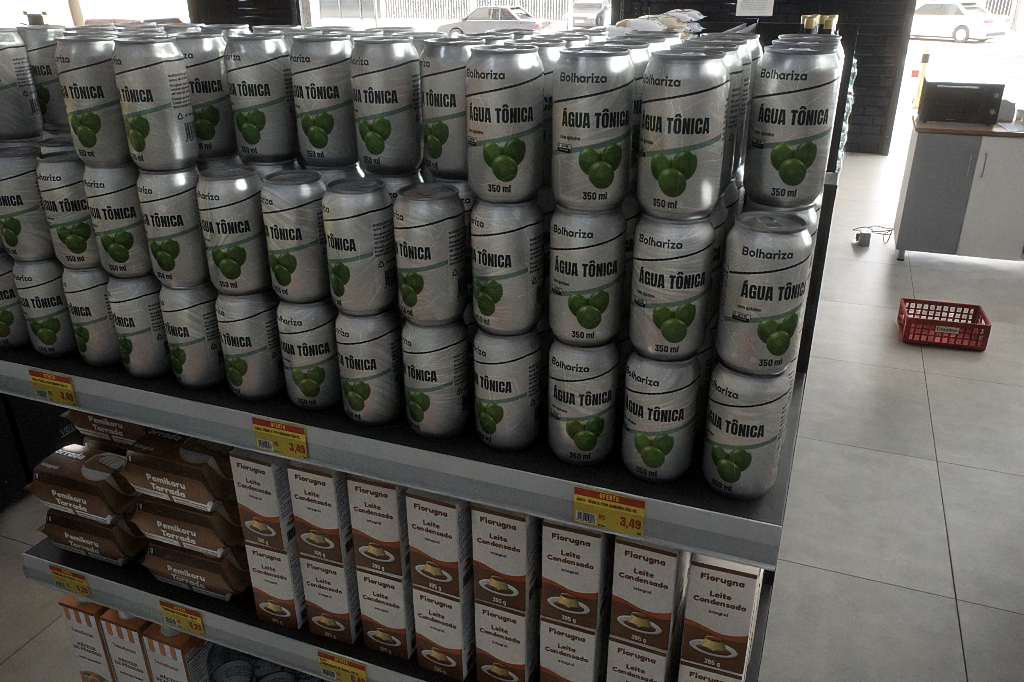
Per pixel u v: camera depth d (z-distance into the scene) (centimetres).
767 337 64.4
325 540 92.2
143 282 89.3
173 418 91.0
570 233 67.3
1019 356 418.9
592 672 85.6
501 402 76.2
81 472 107.5
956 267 545.0
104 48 79.7
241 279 82.5
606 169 64.6
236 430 88.0
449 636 90.6
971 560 274.3
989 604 255.2
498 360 74.5
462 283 75.7
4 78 94.1
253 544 96.6
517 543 82.1
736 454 69.2
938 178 525.0
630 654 82.4
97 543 109.9
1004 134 501.3
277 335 87.2
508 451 79.1
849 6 841.5
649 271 66.0
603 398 73.5
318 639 98.8
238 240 80.9
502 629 87.8
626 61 62.7
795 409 86.3
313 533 92.5
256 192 80.7
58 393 96.4
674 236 64.0
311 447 84.8
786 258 61.7
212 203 79.2
